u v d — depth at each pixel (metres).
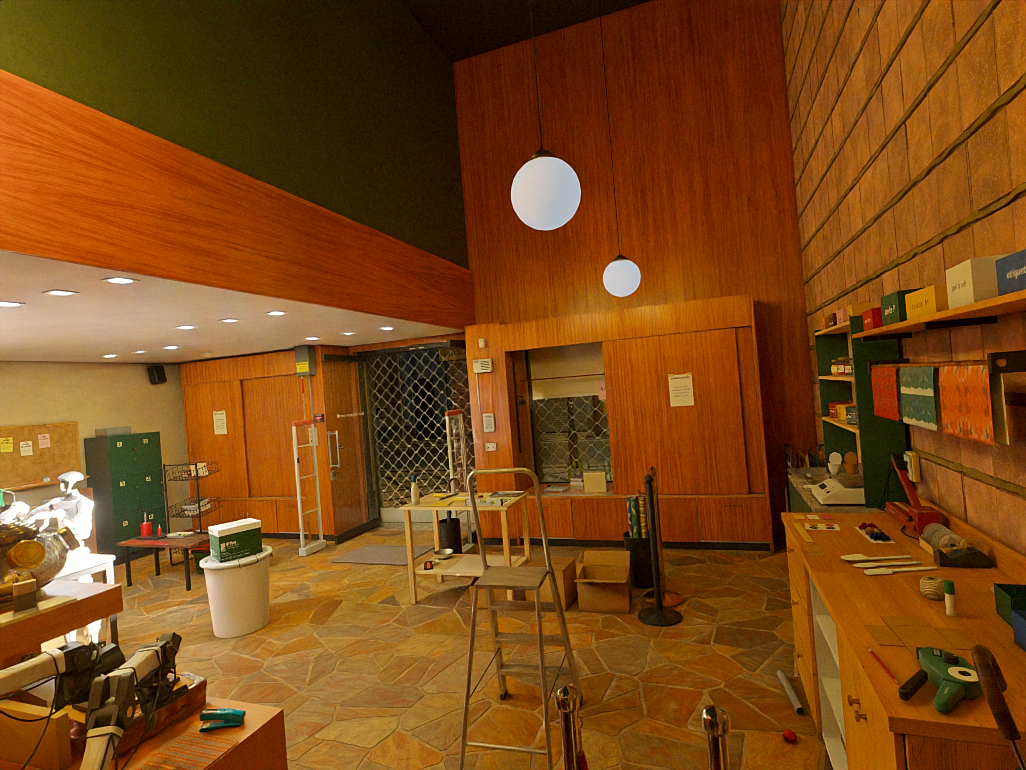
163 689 1.709
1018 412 1.767
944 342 2.267
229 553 4.013
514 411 5.867
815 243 4.567
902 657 1.386
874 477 2.794
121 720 1.396
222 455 7.104
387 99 4.982
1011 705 1.166
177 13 2.960
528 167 2.228
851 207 3.445
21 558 1.968
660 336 5.181
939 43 2.096
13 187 2.151
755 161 5.363
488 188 6.337
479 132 6.363
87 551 3.890
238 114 3.308
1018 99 1.630
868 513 2.708
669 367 5.158
